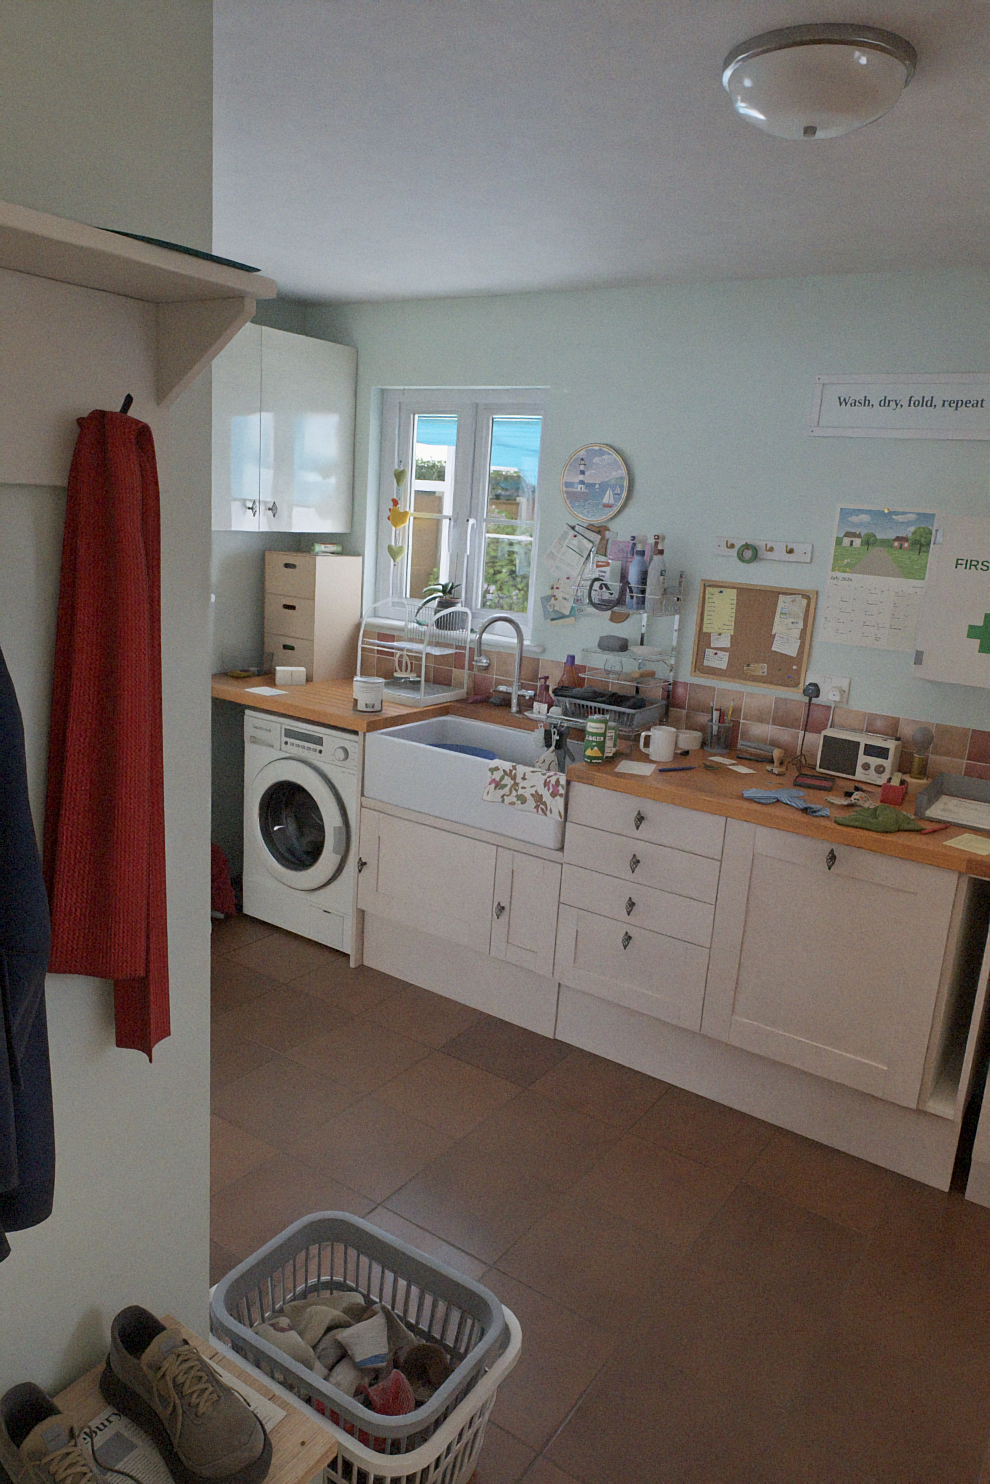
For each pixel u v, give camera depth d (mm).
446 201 2558
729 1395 2031
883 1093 2700
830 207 2394
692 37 1586
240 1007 3403
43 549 1188
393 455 4157
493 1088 3035
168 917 1446
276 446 3820
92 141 1147
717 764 3217
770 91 1598
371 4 1550
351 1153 2693
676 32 1573
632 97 1833
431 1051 3214
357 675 3911
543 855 3201
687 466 3390
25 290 1097
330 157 2279
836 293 3049
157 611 1250
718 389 3292
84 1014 1357
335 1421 1750
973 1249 2492
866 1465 1900
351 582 4193
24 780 1067
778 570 3274
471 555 4041
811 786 2999
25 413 1122
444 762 3334
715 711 3383
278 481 3860
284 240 3082
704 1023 2966
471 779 3283
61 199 1130
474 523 3999
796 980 2796
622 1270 2345
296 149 2241
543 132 2036
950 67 1628
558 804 3107
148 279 1088
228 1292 1818
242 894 4330
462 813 3325
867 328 3016
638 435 3470
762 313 3178
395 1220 2456
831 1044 2768
